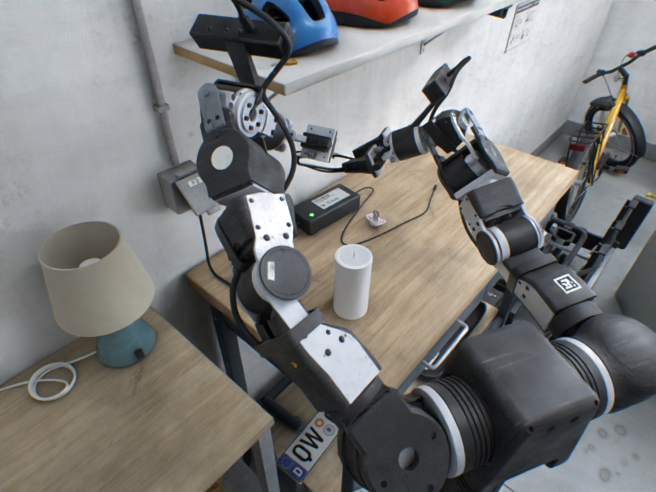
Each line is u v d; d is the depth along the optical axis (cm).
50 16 64.8
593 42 308.3
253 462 161.6
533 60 231.4
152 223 94.5
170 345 90.9
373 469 42.8
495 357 48.5
